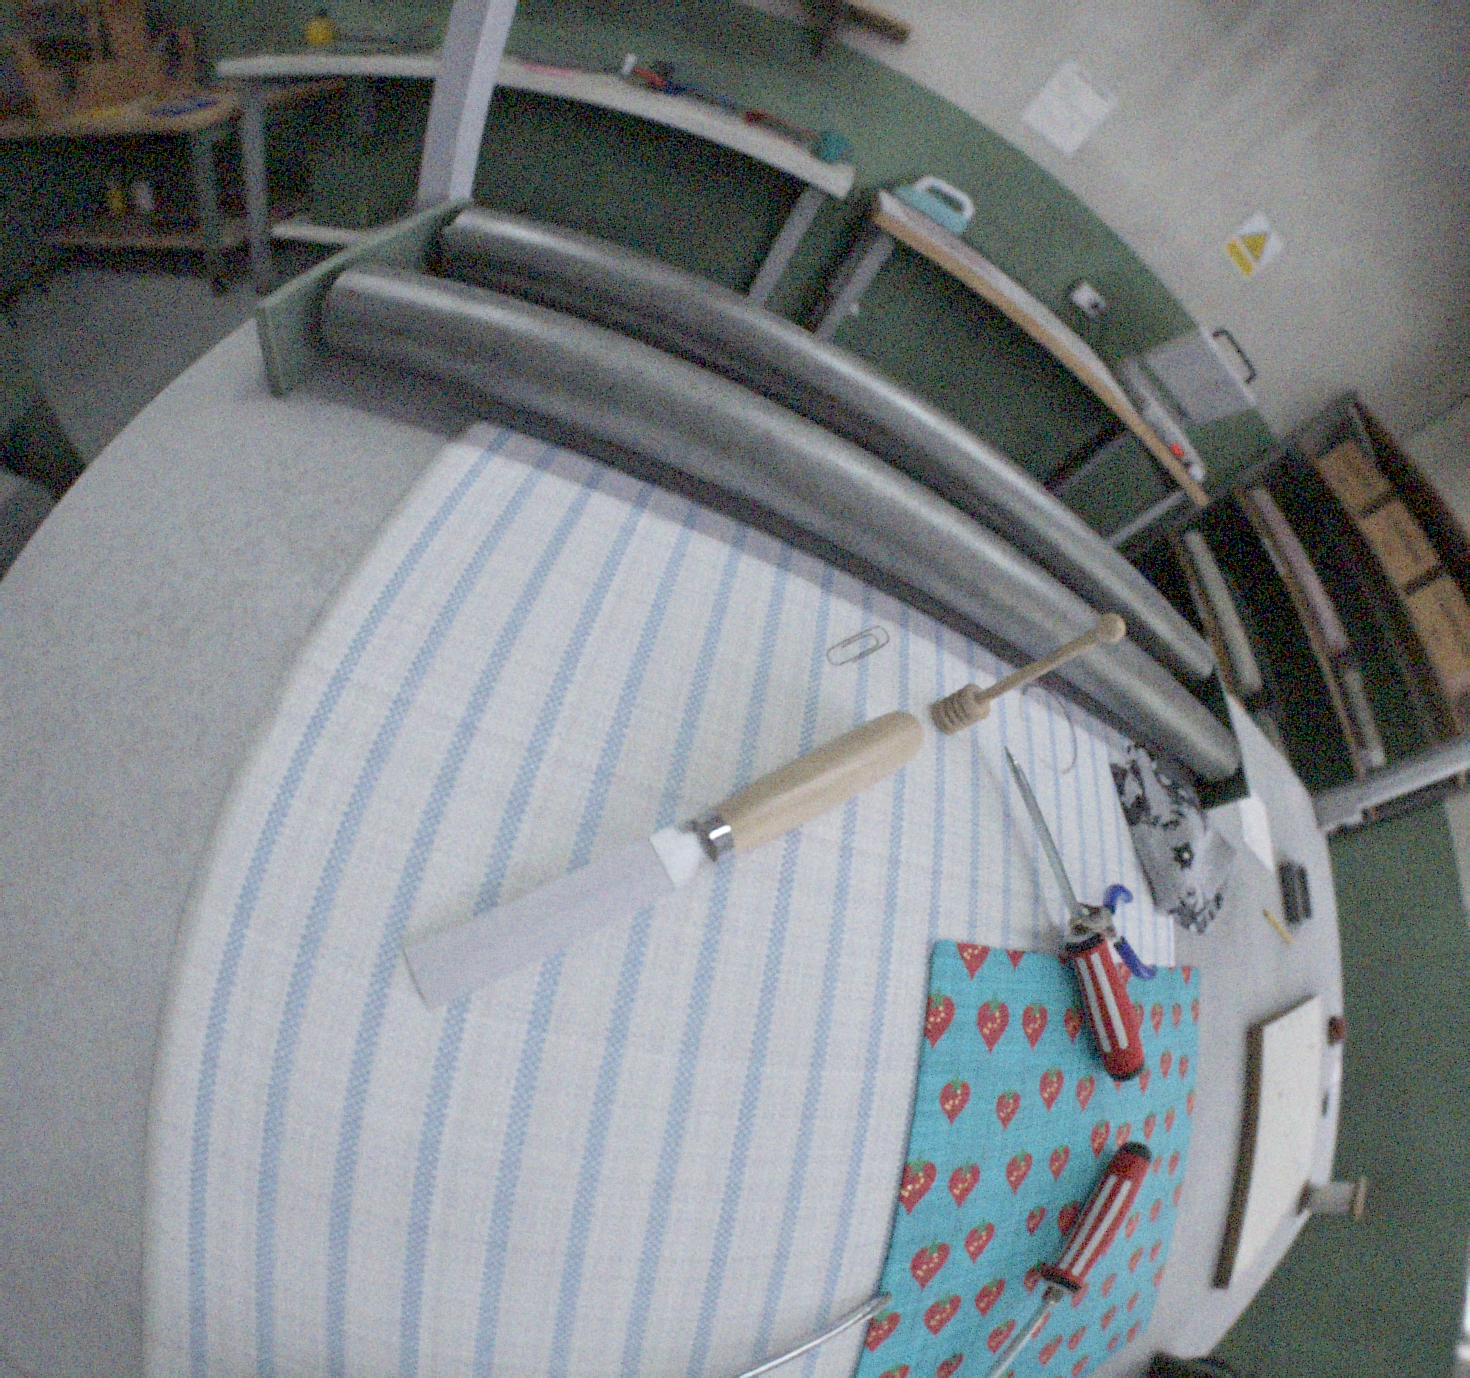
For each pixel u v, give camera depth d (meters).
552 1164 0.126
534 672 0.186
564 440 0.233
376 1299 0.078
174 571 0.128
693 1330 0.113
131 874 0.094
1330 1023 0.519
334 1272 0.076
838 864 0.212
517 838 0.163
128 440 0.122
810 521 0.240
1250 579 1.987
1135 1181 0.183
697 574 0.236
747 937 0.185
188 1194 0.062
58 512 0.096
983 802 0.263
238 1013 0.100
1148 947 0.293
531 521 0.209
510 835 0.163
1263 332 1.128
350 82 0.657
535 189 1.277
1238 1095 0.303
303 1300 0.065
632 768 0.190
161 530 0.127
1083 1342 0.151
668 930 0.174
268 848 0.124
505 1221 0.112
